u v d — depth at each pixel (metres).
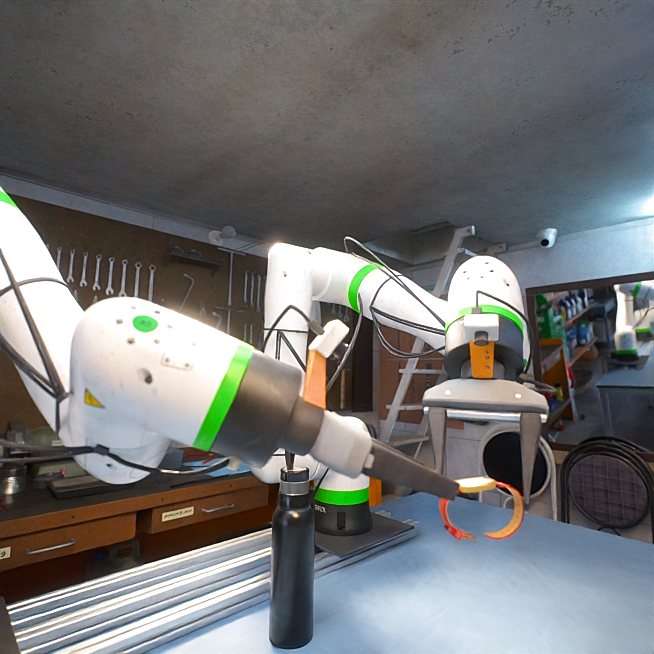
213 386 0.340
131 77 1.142
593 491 1.984
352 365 2.992
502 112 1.267
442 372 2.537
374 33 0.982
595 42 0.999
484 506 1.283
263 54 1.052
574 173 1.636
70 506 1.235
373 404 3.131
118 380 0.326
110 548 1.817
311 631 0.623
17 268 0.476
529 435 0.454
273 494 2.430
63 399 0.387
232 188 1.815
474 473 2.588
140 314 0.346
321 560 0.823
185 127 1.370
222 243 2.329
